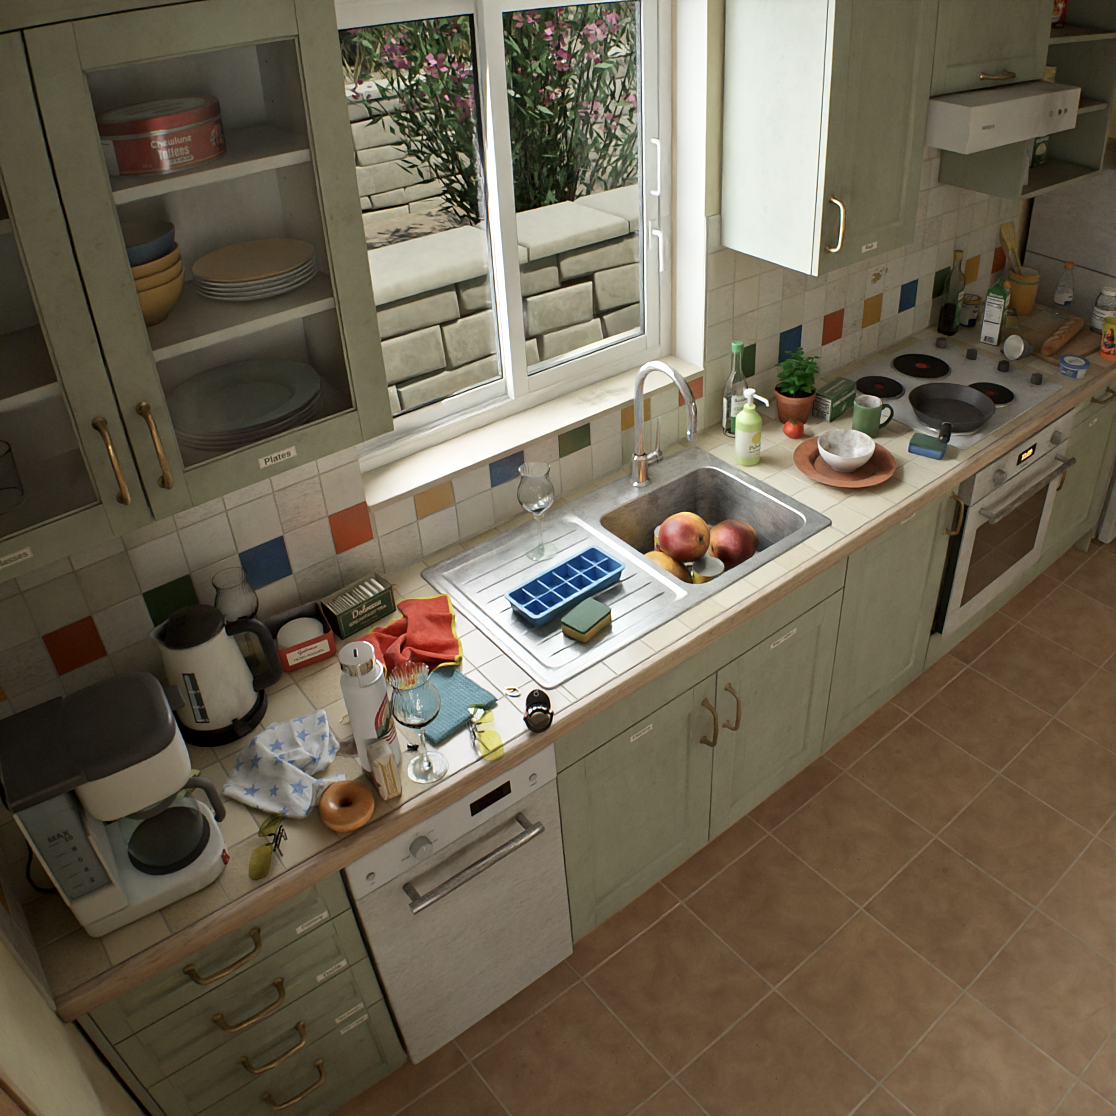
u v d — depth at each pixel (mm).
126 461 1308
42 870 1429
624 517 2368
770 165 2194
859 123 2099
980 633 3278
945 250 3158
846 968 2228
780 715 2407
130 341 1249
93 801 1239
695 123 2260
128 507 1335
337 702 1781
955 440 2588
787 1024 2109
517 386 2333
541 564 2155
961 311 3256
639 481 2411
